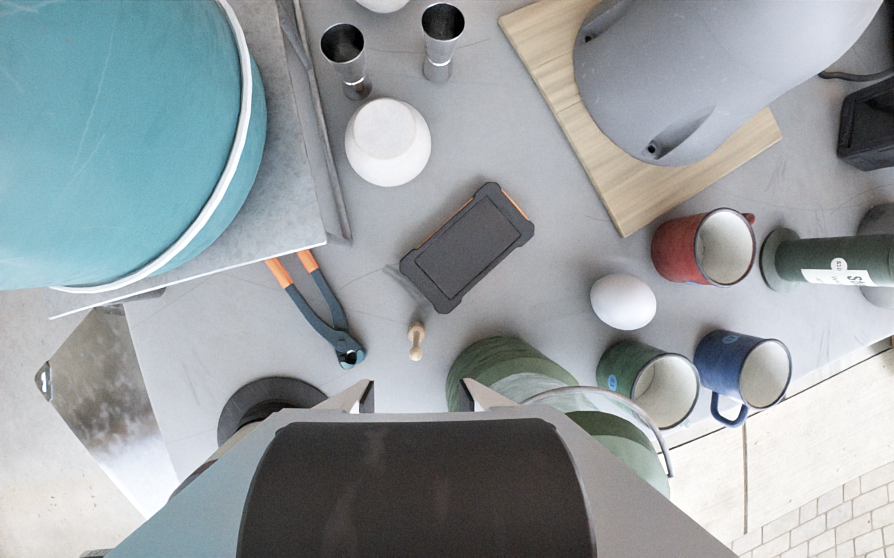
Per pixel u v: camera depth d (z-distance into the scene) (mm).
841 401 1232
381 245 397
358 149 347
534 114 398
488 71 394
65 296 239
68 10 79
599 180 393
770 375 366
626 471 53
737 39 221
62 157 98
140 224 156
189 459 397
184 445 396
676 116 319
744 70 239
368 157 347
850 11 179
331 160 381
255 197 243
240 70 192
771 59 218
